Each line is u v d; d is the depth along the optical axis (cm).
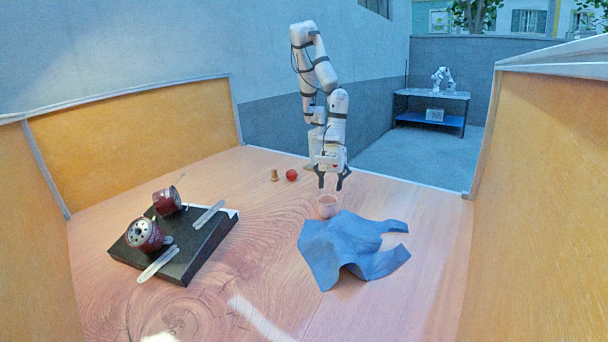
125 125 110.8
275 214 90.6
